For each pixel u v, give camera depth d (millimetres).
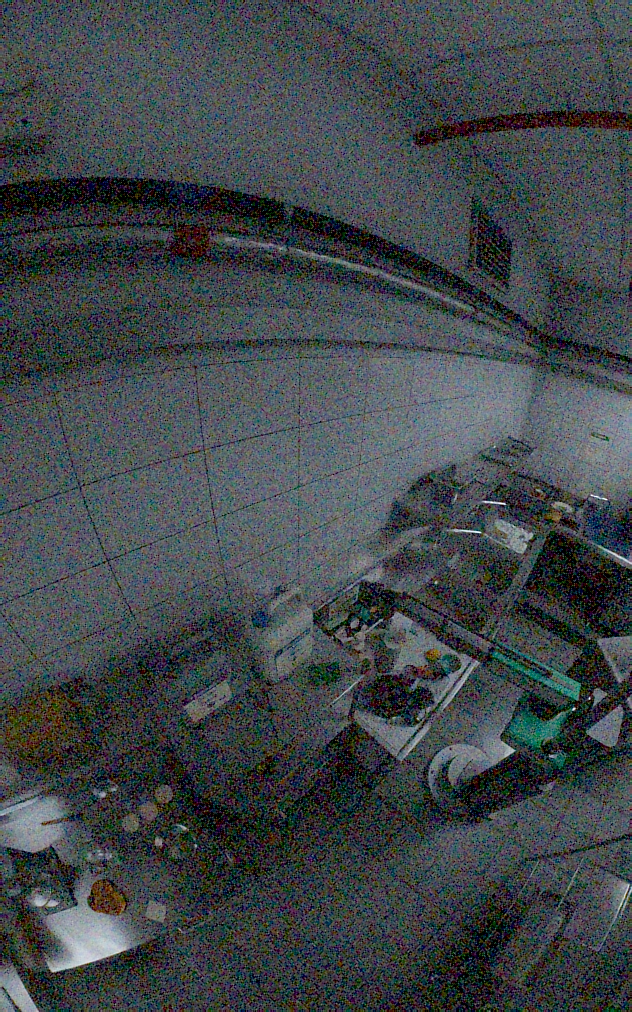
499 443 2387
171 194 371
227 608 995
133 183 320
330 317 741
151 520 695
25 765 439
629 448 2195
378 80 431
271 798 1062
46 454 476
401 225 800
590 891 404
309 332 720
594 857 743
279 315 646
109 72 166
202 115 330
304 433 919
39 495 491
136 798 825
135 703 863
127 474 613
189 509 758
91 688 722
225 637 984
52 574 559
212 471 761
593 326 2081
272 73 323
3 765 378
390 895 890
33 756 444
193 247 446
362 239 679
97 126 238
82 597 629
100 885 465
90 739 557
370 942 652
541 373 2681
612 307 1858
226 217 497
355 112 490
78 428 504
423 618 1218
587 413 2443
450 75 348
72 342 400
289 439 890
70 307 401
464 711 1889
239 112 362
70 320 382
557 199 864
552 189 799
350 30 234
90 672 705
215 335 573
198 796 1231
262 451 842
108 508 609
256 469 854
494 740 1659
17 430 421
